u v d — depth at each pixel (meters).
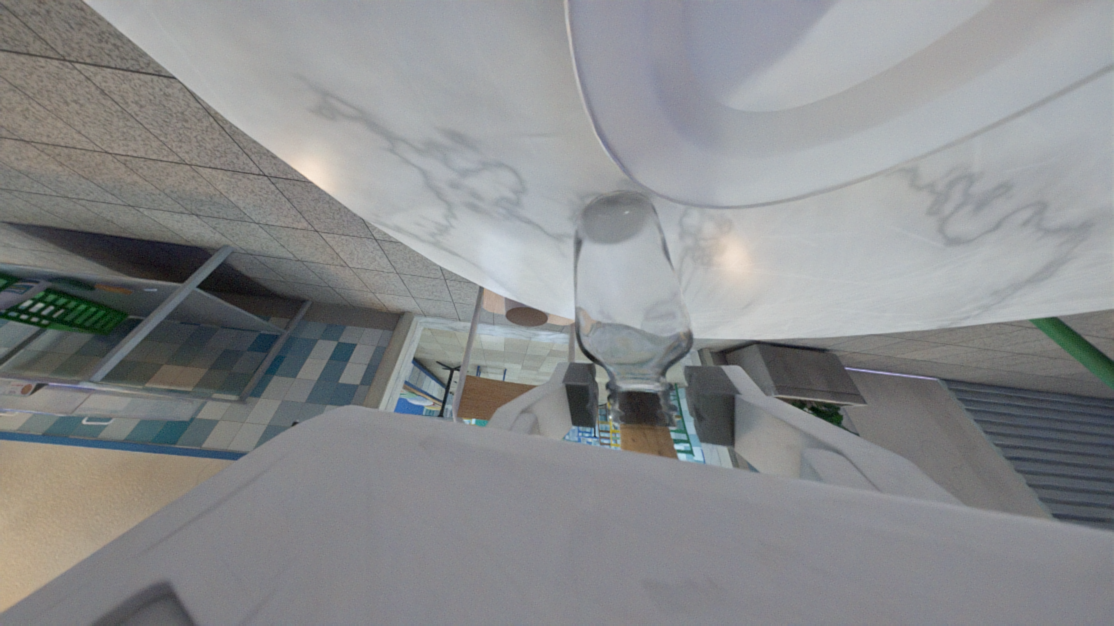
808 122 0.070
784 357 1.790
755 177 0.079
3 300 1.212
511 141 0.090
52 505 1.240
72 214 1.239
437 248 0.147
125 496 1.285
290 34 0.070
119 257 1.582
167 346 1.684
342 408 0.074
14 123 0.836
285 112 0.088
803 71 0.065
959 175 0.087
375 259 1.355
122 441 1.395
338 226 1.147
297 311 1.918
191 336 1.735
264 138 0.097
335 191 0.117
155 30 0.071
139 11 0.068
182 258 1.525
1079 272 0.121
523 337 2.227
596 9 0.051
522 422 0.063
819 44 0.060
